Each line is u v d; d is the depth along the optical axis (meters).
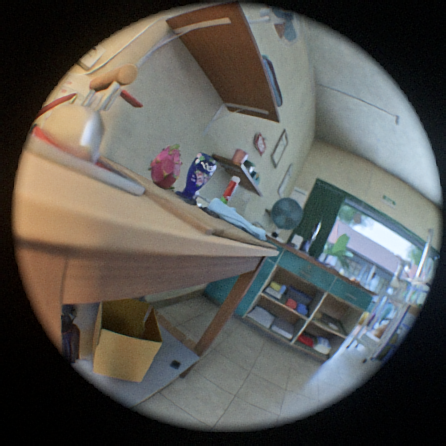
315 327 1.755
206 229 0.191
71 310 0.296
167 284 0.230
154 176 0.418
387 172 2.618
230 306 0.702
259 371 0.995
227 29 0.372
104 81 0.173
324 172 3.110
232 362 1.012
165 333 0.711
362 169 2.836
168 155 0.400
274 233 1.763
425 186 1.962
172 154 0.401
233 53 0.487
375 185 2.697
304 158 3.169
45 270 0.074
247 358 1.117
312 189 3.174
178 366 0.534
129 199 0.152
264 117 0.844
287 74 1.270
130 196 0.169
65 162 0.105
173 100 0.641
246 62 0.513
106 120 0.465
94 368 0.301
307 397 0.764
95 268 0.124
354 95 1.704
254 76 0.576
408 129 1.442
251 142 1.325
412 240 3.586
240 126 1.115
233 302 0.701
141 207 0.149
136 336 0.504
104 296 0.141
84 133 0.139
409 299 1.902
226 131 1.027
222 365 0.944
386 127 1.769
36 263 0.067
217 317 0.710
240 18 0.309
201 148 0.929
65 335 0.276
